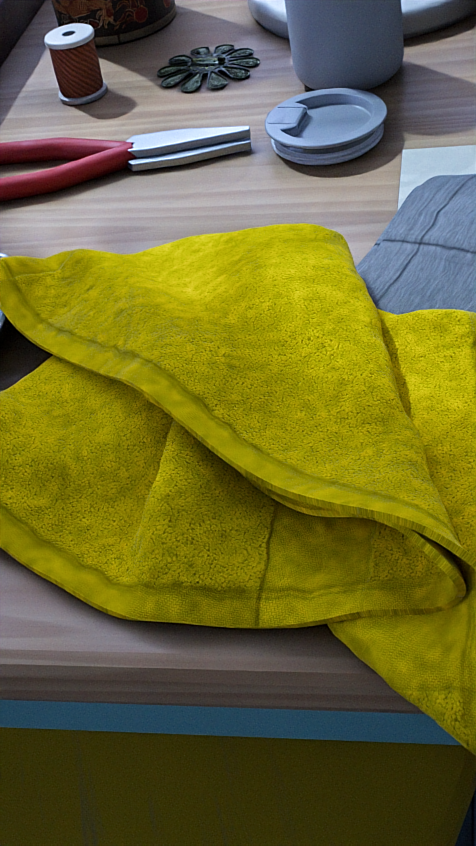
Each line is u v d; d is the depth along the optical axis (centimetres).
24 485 41.3
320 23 59.8
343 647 35.2
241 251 47.6
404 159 56.5
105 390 43.8
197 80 66.5
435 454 38.7
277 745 67.1
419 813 62.6
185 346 41.7
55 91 69.0
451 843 62.3
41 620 37.9
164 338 42.2
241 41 70.3
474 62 63.3
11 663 36.9
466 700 30.8
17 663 36.9
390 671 33.0
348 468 36.6
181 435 39.4
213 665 35.6
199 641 36.2
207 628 36.5
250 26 71.8
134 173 59.8
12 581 39.4
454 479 37.6
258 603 35.8
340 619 34.6
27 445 42.3
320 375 40.7
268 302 43.3
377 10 59.5
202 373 40.7
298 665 35.1
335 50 60.5
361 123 58.3
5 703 47.6
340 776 65.0
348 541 36.5
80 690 37.0
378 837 61.9
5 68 72.7
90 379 44.8
